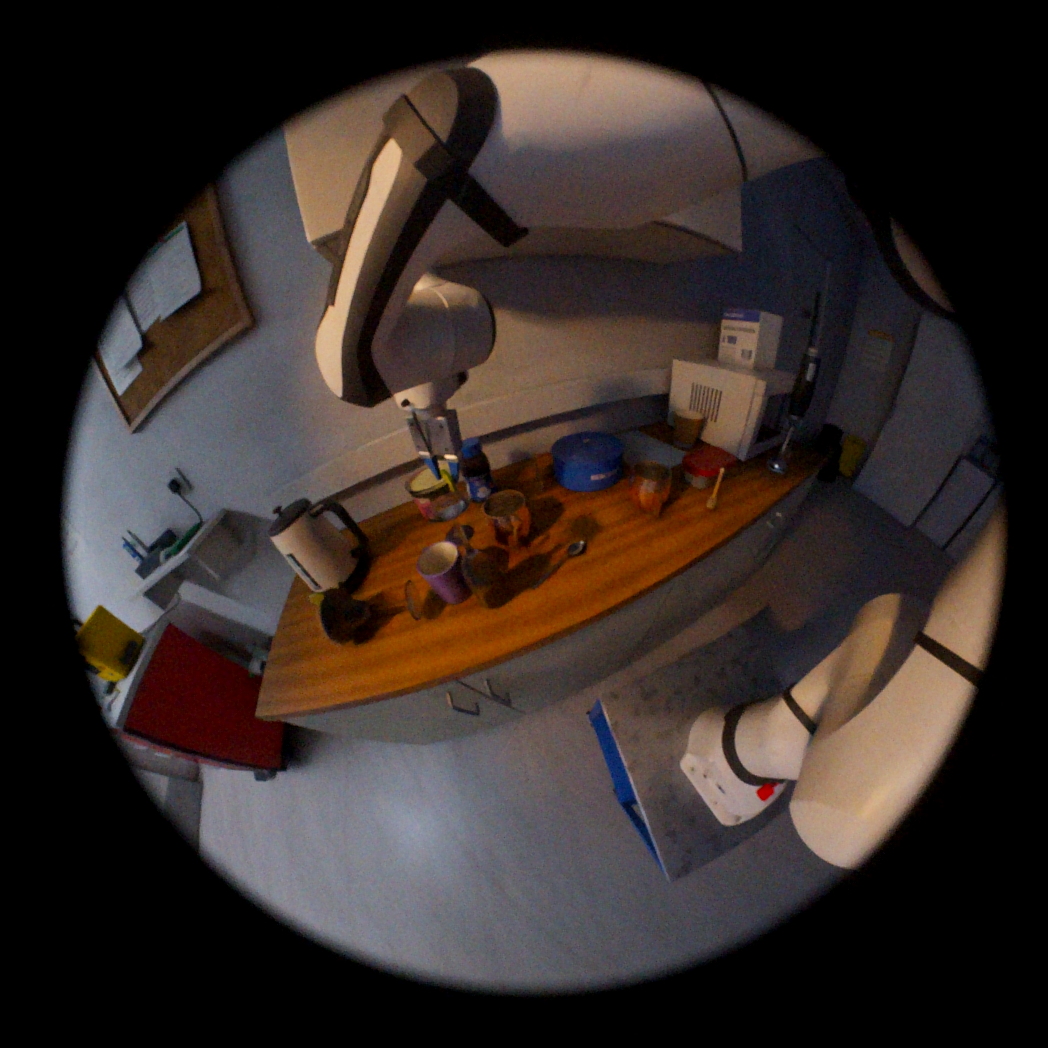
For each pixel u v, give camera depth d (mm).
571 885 363
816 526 1328
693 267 531
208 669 486
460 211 52
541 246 373
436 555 431
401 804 626
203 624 572
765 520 567
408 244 61
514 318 531
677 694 369
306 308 320
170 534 321
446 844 506
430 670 337
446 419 324
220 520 449
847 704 75
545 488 660
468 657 349
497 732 890
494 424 653
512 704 642
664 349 720
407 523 645
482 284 450
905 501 929
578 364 670
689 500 536
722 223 238
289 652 364
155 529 312
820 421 1754
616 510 551
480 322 187
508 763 781
